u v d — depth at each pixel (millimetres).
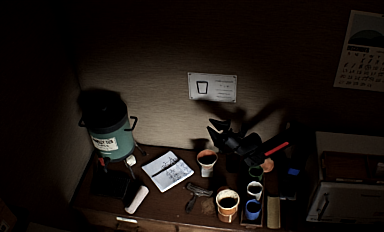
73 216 1627
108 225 1660
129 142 1553
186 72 1440
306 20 1161
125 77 1523
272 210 1468
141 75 1497
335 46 1207
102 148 1502
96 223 1674
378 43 1149
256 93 1448
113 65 1485
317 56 1256
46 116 1338
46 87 1319
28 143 1224
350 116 1428
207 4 1199
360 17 1097
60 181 1487
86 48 1443
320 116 1465
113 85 1571
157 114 1653
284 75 1353
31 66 1199
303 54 1265
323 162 1250
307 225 1405
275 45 1264
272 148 1313
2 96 1049
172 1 1215
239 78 1410
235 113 1553
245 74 1389
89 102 1683
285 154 1684
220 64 1378
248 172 1551
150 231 1609
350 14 1100
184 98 1547
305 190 1489
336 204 1276
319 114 1458
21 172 1187
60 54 1398
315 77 1327
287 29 1204
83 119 1449
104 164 1497
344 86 1324
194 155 1749
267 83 1399
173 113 1628
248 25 1227
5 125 1078
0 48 1009
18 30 1090
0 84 1032
